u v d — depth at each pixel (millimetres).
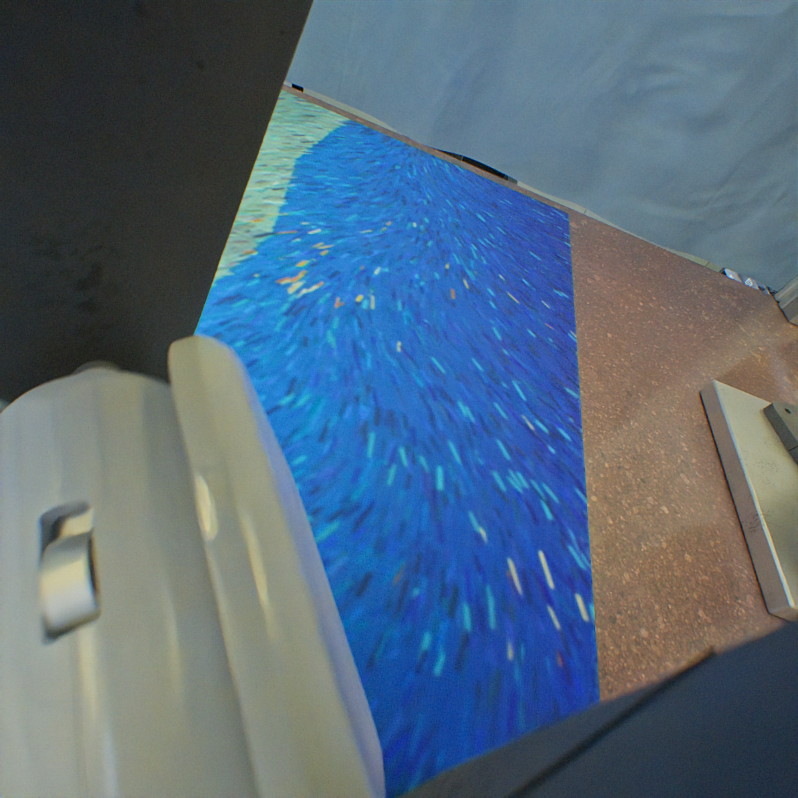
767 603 298
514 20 499
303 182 442
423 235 450
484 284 430
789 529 325
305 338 319
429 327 367
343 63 558
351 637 213
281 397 283
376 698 201
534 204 576
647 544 301
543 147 574
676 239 614
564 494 304
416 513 262
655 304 513
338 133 531
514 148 585
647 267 566
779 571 299
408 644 219
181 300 61
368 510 255
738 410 398
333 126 538
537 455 318
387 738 194
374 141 547
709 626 277
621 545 294
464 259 446
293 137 492
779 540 315
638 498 324
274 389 285
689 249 628
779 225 591
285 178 437
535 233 527
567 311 445
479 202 532
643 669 248
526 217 546
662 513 322
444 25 499
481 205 529
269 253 363
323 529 240
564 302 454
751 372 484
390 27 521
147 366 64
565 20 487
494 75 537
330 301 350
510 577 256
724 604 291
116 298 55
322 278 364
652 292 528
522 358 379
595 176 592
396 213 460
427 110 560
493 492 288
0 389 53
